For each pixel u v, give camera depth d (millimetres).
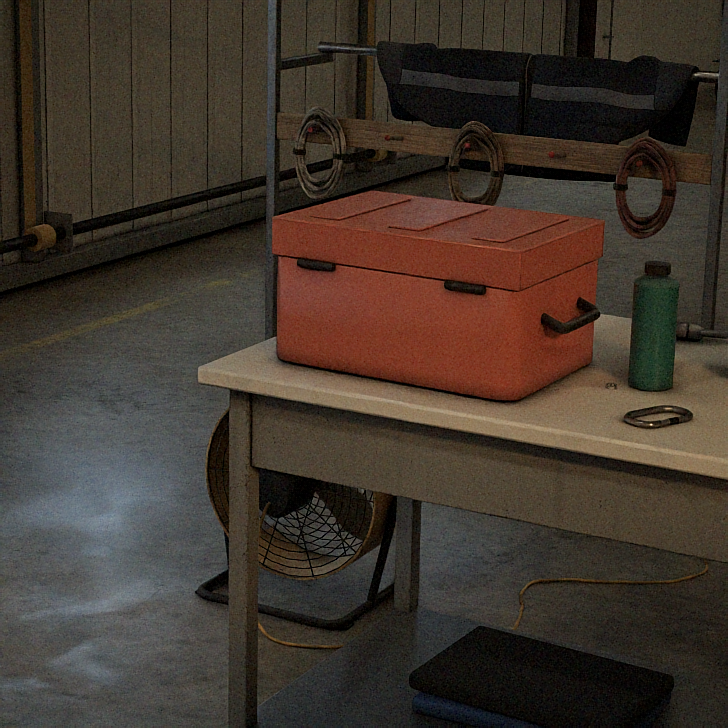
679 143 5226
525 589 4627
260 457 3188
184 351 6797
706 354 3307
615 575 4746
